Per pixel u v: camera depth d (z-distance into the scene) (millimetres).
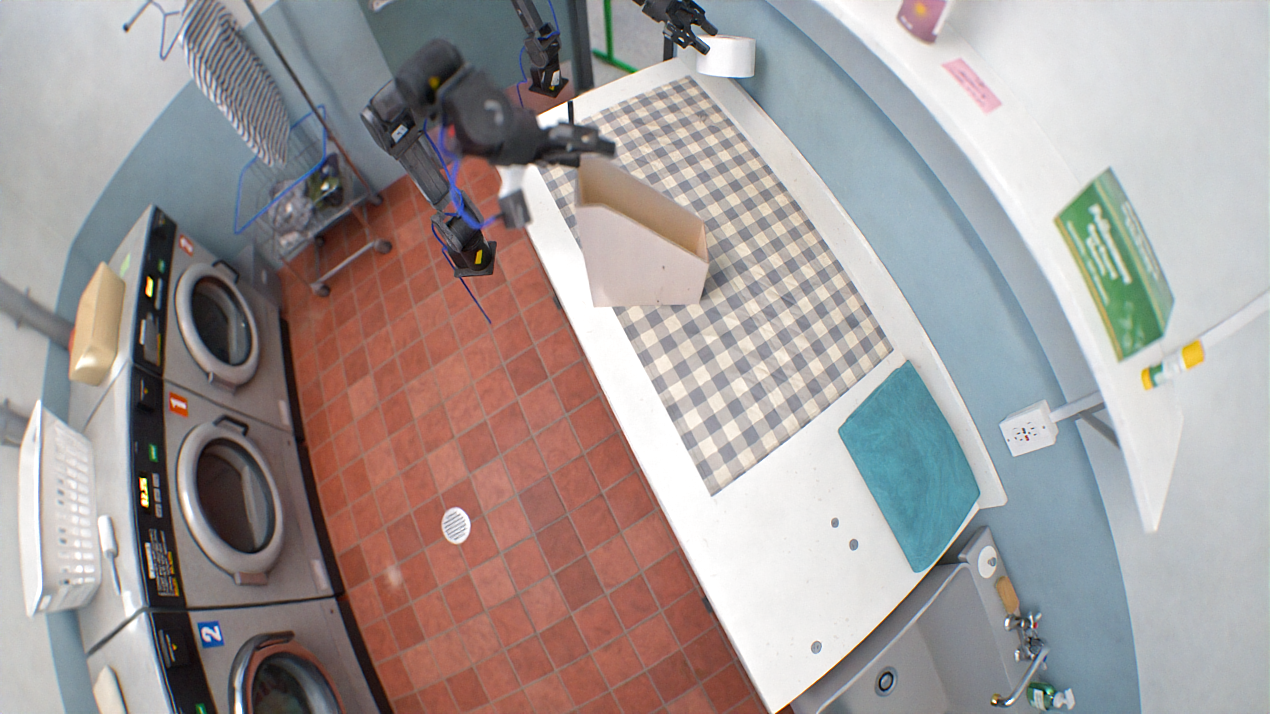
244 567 932
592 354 873
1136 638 291
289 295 1965
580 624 1473
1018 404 574
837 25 619
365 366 1814
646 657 1426
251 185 1534
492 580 1528
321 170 1599
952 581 758
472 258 889
